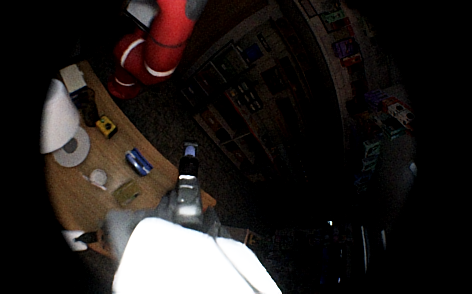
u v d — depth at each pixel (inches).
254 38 51.78
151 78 12.12
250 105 76.19
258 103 77.26
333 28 20.49
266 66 61.02
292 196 103.86
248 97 69.86
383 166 25.96
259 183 104.56
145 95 56.61
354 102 33.46
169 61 8.98
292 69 52.93
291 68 52.77
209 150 85.61
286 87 65.37
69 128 5.53
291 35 40.49
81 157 10.73
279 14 38.49
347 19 15.20
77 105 10.45
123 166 17.04
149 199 19.04
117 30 40.84
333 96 42.33
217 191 79.35
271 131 90.48
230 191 89.31
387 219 19.15
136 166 15.59
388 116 16.49
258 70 64.15
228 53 61.79
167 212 3.45
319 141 74.17
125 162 17.55
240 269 2.03
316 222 129.78
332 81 35.70
